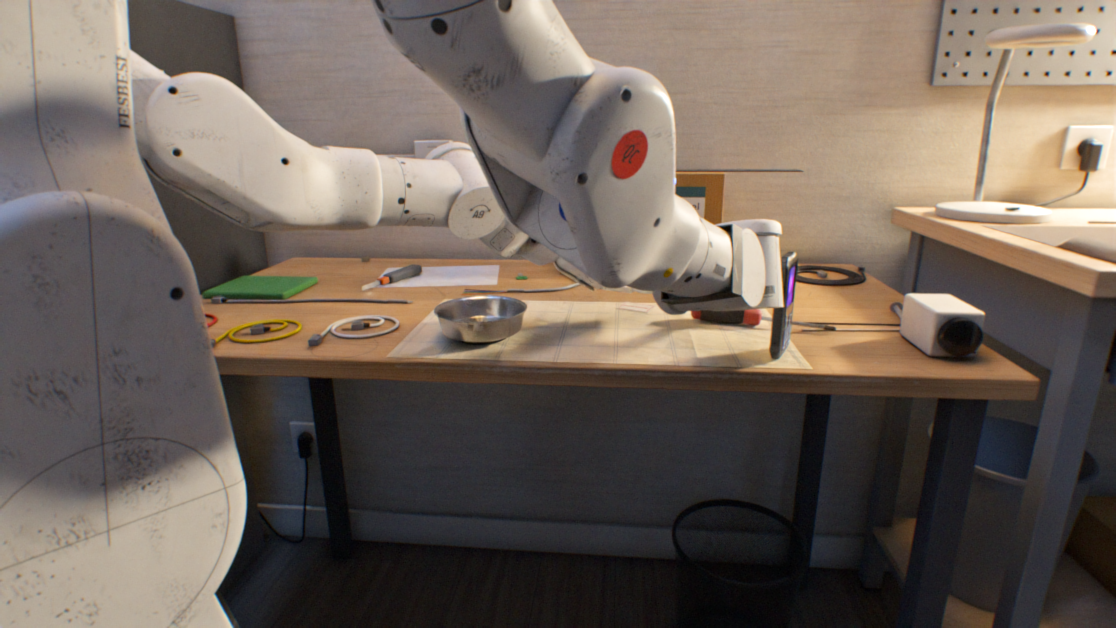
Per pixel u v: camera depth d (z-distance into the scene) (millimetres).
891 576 1489
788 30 1209
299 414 1568
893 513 1384
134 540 326
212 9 1311
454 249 1404
